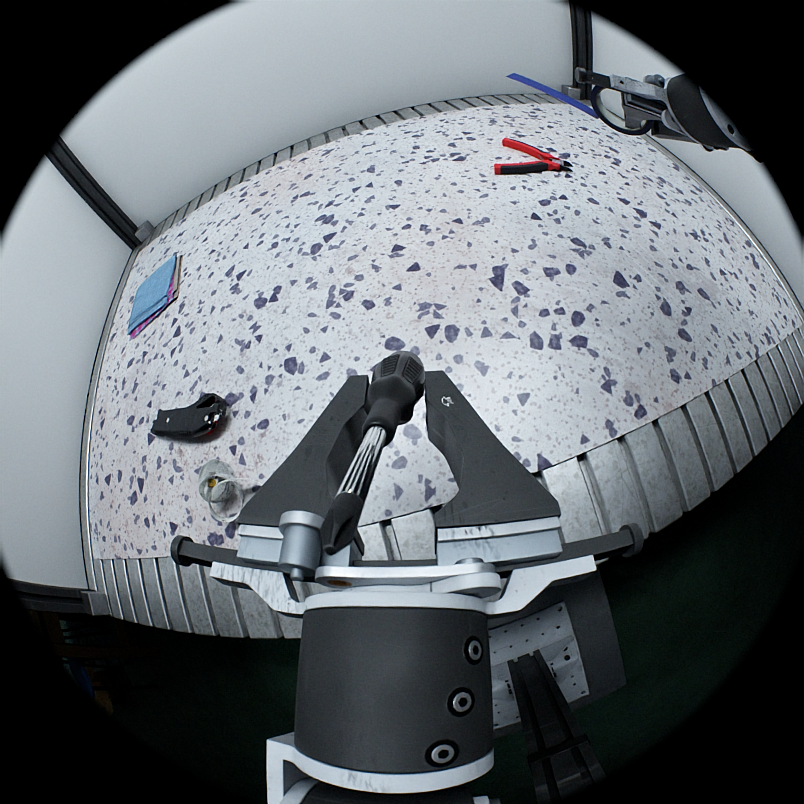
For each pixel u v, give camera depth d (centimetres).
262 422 30.4
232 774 60.3
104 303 49.3
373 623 6.3
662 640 63.9
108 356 43.3
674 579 72.1
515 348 27.8
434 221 35.6
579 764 11.0
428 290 31.9
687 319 24.9
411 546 24.0
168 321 40.7
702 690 43.0
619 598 76.3
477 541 9.4
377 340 30.9
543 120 43.6
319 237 38.8
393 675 5.3
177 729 73.2
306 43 33.0
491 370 27.5
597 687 35.9
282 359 32.5
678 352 24.1
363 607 6.7
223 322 37.0
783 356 19.7
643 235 29.6
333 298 34.0
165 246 52.0
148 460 32.3
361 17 29.4
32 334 28.2
